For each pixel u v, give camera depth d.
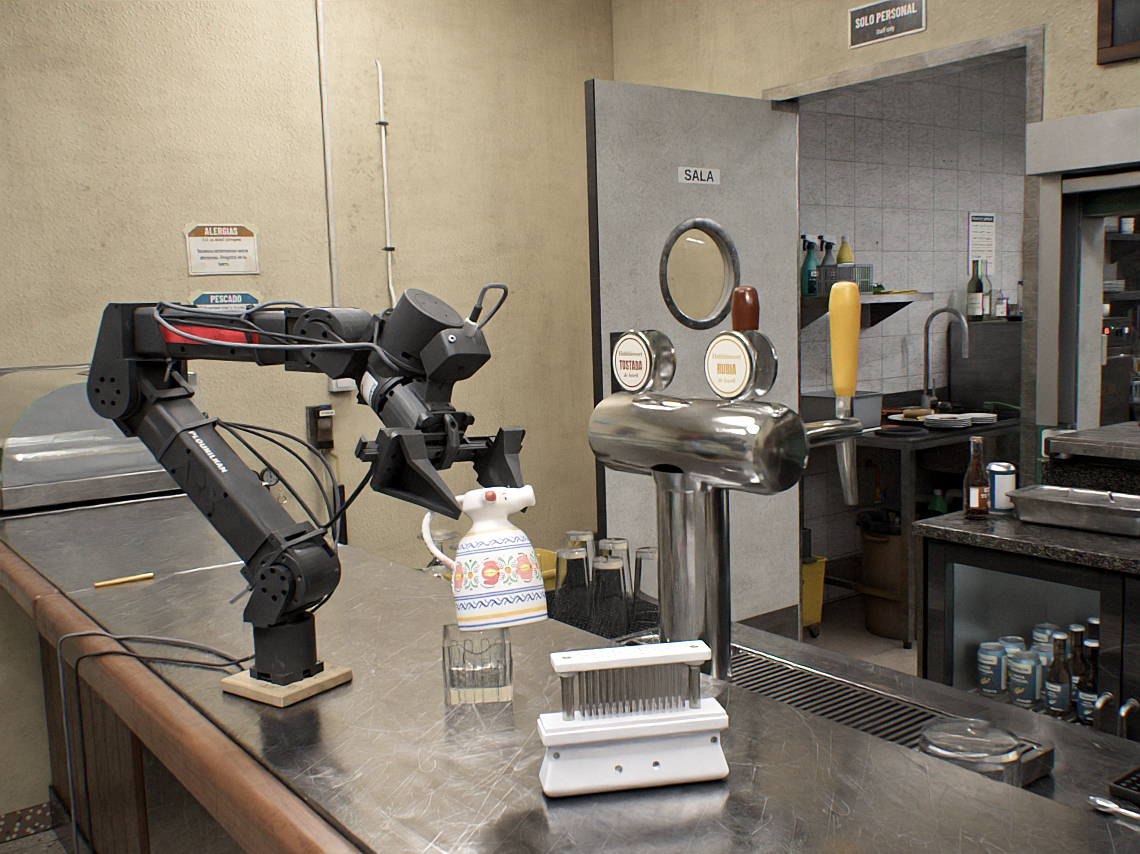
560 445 4.027
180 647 1.236
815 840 0.752
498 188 3.783
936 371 5.397
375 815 0.810
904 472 4.269
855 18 3.160
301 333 0.999
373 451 0.898
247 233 3.260
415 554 3.690
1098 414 2.810
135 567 1.638
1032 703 2.449
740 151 3.311
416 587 1.467
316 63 3.353
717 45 3.614
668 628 1.174
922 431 4.371
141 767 2.277
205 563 1.649
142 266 3.088
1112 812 1.087
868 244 5.009
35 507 2.191
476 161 3.722
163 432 1.089
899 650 4.333
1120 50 2.553
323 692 1.075
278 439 3.368
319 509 3.467
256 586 1.050
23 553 1.762
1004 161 5.618
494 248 3.791
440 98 3.621
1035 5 2.730
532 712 1.004
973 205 5.482
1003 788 0.821
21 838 2.999
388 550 3.627
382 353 0.968
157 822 2.304
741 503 3.425
